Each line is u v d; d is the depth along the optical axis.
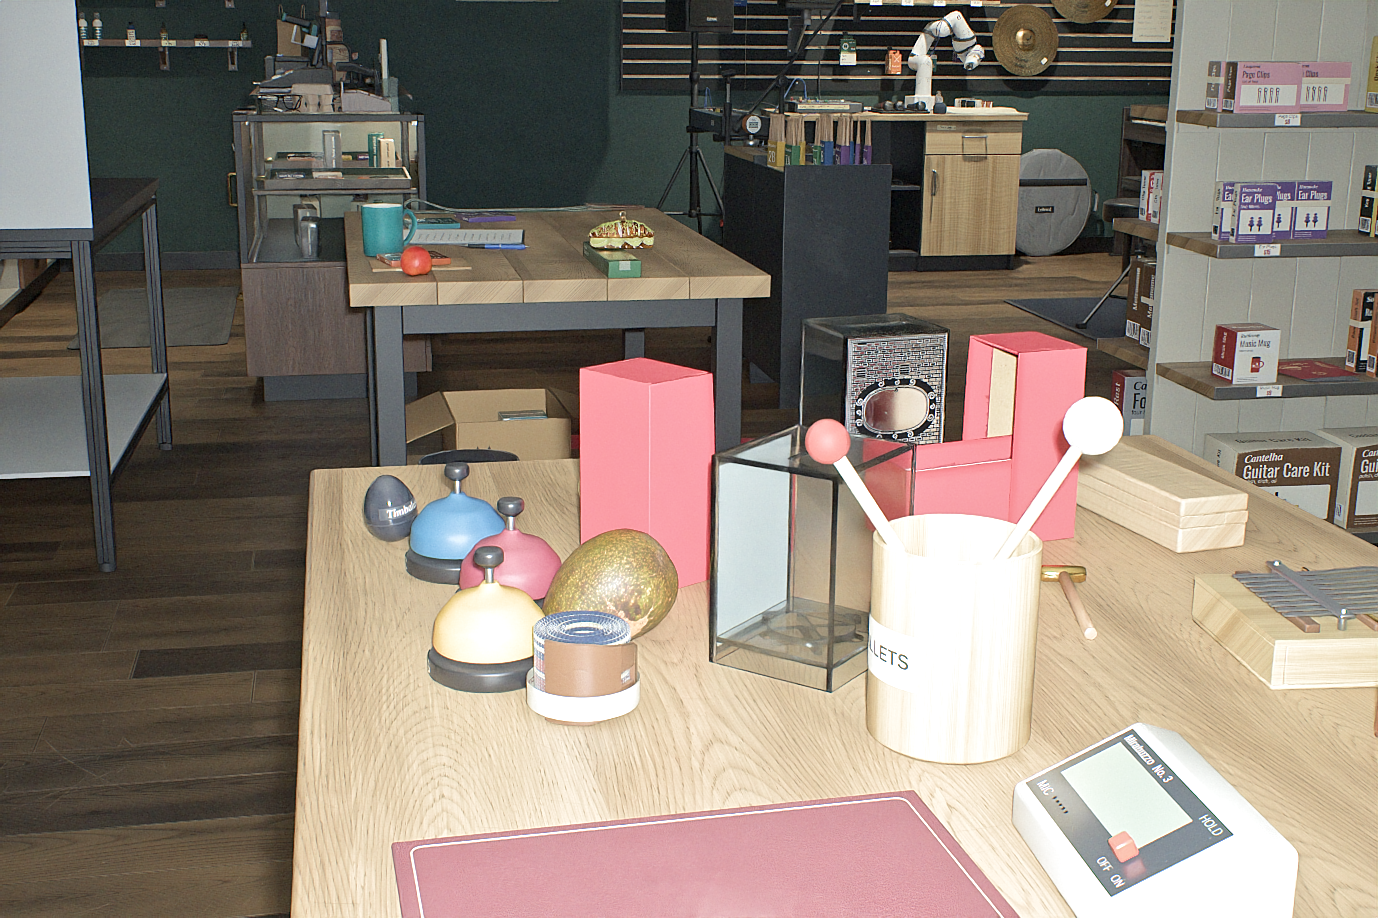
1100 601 1.228
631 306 3.076
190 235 8.516
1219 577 1.176
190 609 3.659
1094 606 1.217
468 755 0.960
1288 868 0.755
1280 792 0.924
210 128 8.410
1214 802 0.783
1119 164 9.296
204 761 2.914
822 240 5.496
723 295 3.055
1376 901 0.810
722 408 3.149
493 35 8.576
